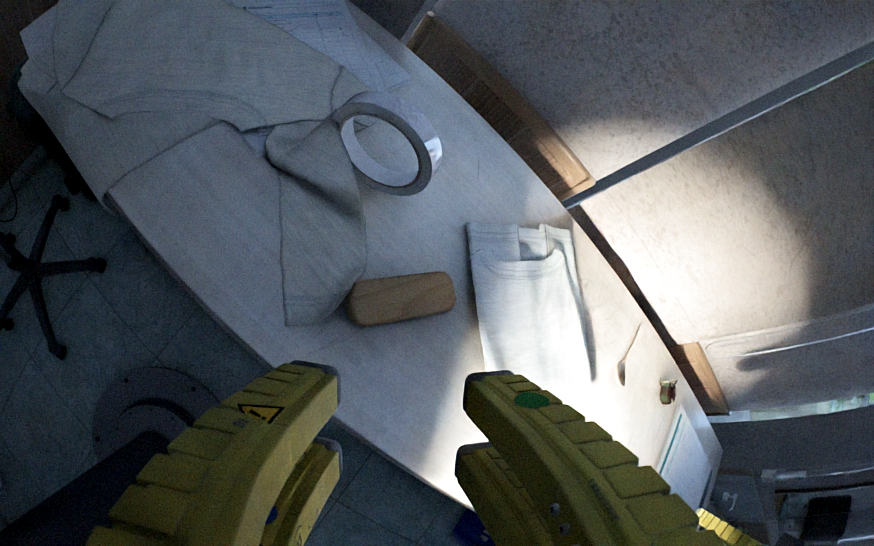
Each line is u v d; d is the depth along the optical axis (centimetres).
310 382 10.3
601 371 43.4
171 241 24.1
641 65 32.6
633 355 47.8
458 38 42.8
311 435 9.1
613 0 28.5
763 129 25.6
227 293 25.6
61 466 63.7
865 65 9.9
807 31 14.8
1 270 63.5
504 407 9.7
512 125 49.6
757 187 30.6
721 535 21.0
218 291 25.3
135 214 22.8
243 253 26.9
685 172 36.6
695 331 53.4
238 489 5.0
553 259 41.8
